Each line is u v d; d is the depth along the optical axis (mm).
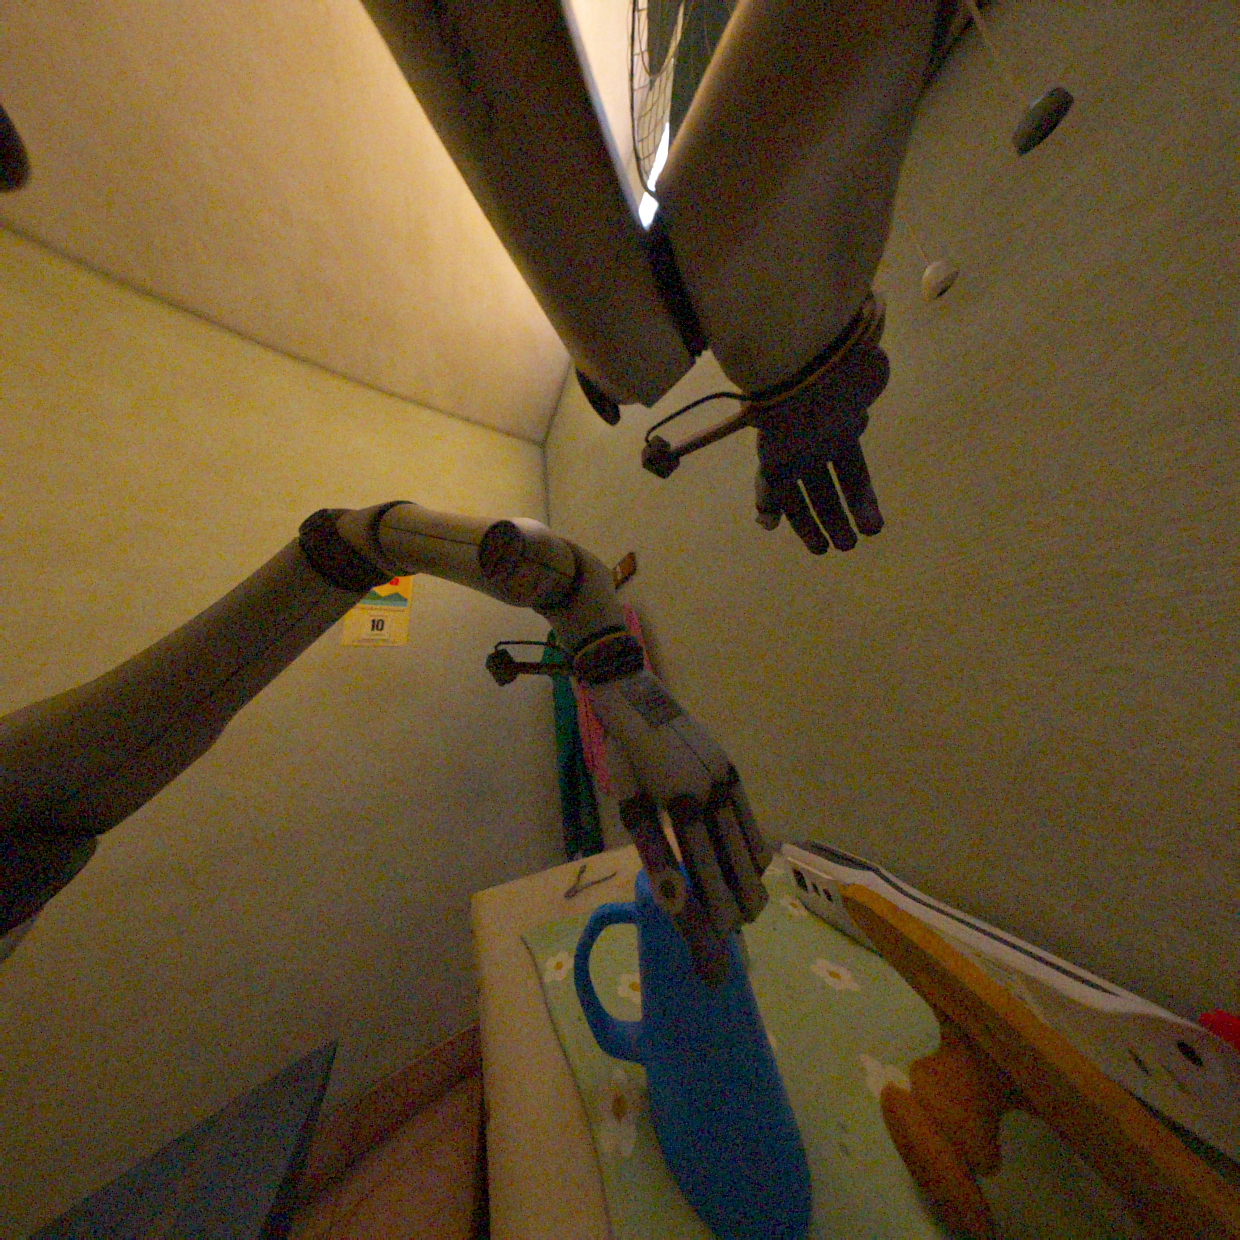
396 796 1237
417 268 1403
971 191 429
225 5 1057
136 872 987
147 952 960
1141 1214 204
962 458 394
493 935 394
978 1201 187
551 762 1520
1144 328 329
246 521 1347
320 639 1305
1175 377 315
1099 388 338
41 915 935
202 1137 806
